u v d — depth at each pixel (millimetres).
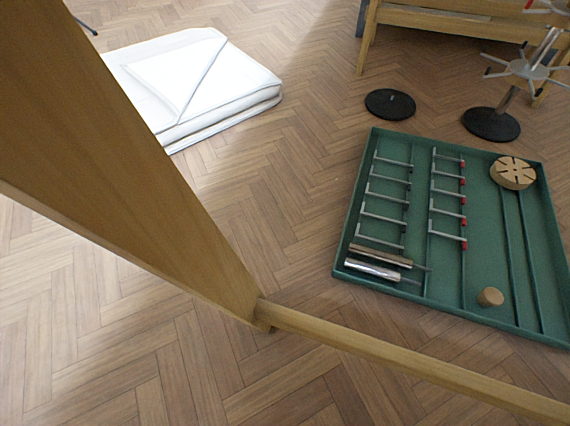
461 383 297
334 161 764
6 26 56
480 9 940
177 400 450
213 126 824
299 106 907
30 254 596
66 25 67
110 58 908
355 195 691
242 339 503
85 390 457
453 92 961
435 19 849
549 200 658
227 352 491
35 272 573
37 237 620
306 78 1004
